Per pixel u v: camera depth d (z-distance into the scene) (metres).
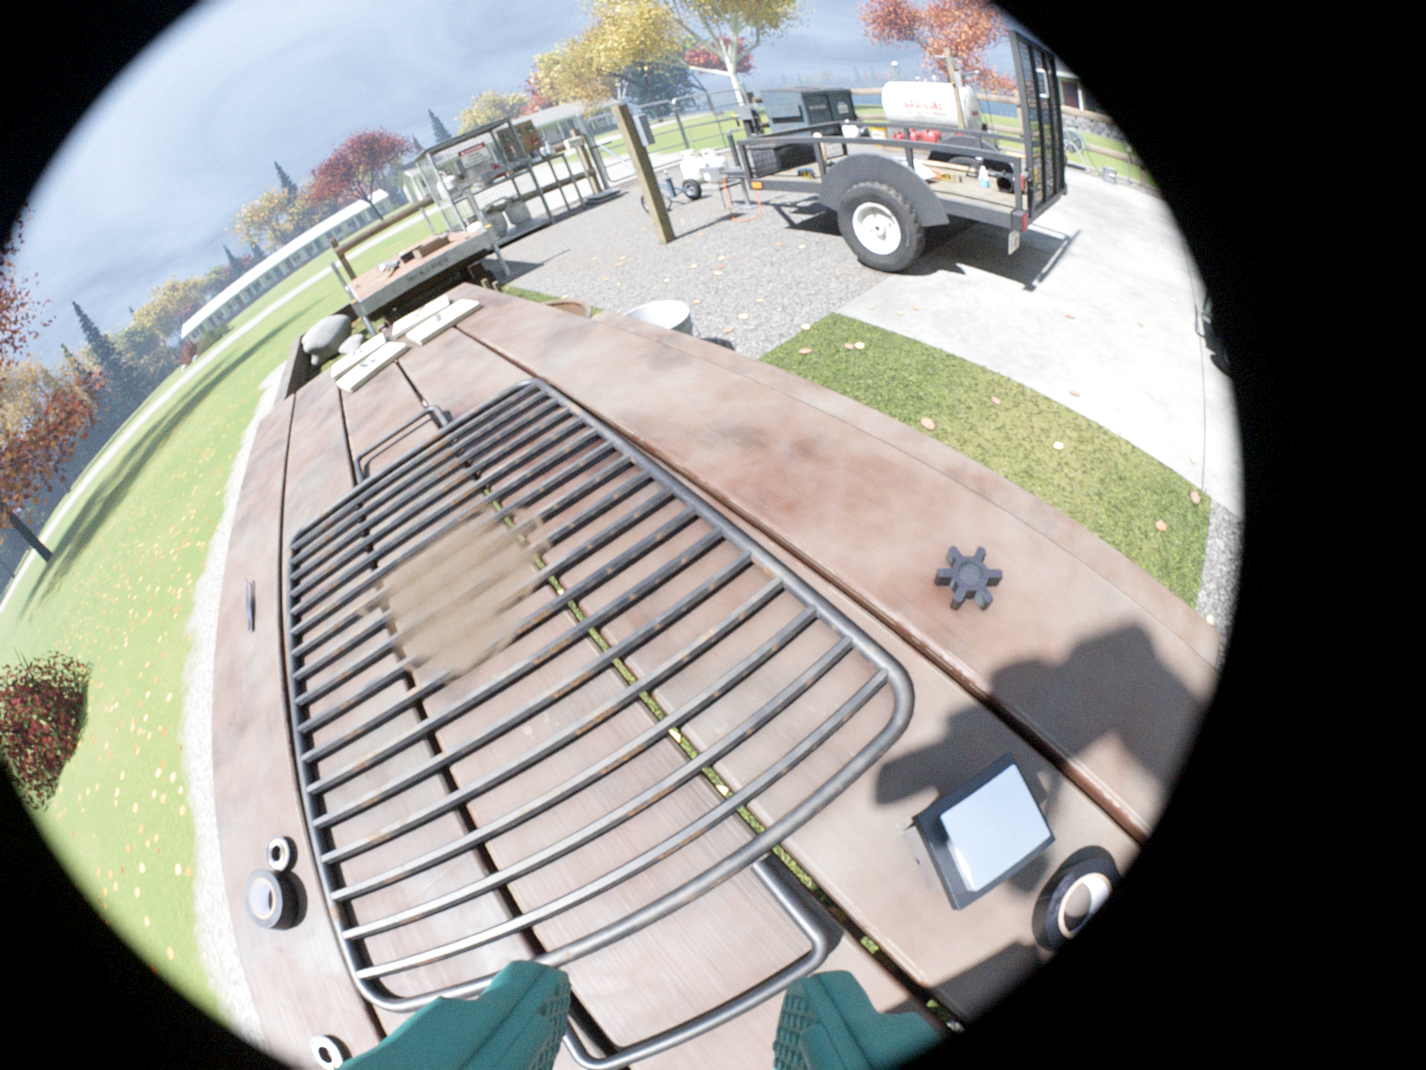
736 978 0.151
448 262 3.576
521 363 0.711
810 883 0.639
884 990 0.115
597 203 5.798
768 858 0.197
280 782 0.318
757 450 0.415
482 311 0.988
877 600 0.281
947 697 0.218
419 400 0.753
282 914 0.209
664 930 0.184
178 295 49.901
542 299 3.250
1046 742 0.167
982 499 0.293
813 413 0.424
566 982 0.057
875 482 0.345
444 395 0.726
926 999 0.113
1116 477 0.865
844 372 1.623
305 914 0.222
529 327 0.809
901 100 4.684
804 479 0.374
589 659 0.328
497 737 0.304
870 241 2.058
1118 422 0.962
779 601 0.309
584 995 0.163
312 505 0.640
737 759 0.246
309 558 0.543
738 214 3.536
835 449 0.384
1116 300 1.325
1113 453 0.914
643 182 3.036
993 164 1.945
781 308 2.103
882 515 0.322
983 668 0.217
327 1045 0.130
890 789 0.198
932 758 0.198
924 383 1.439
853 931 0.329
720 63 35.867
